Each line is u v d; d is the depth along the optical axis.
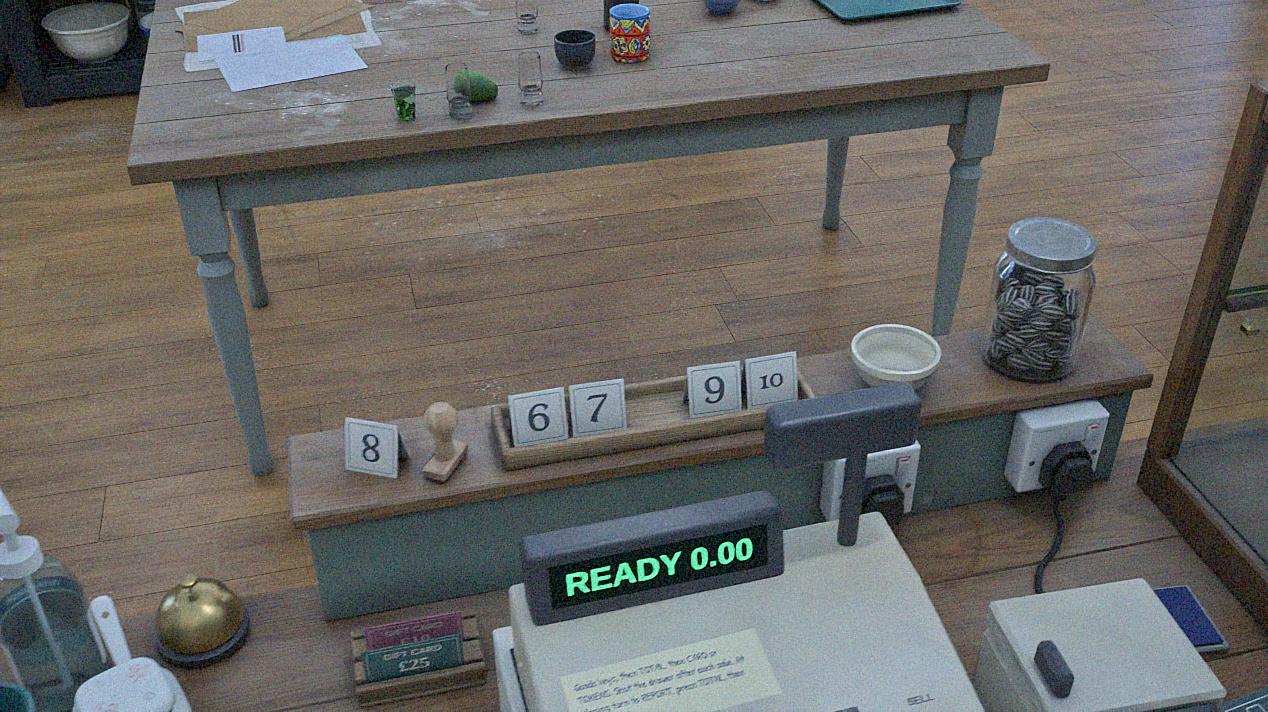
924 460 1.260
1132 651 0.991
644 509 1.205
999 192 3.822
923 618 0.957
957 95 2.660
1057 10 5.083
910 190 3.837
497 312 3.302
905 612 0.960
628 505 1.197
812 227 3.656
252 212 3.192
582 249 3.564
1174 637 1.002
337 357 3.141
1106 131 4.163
